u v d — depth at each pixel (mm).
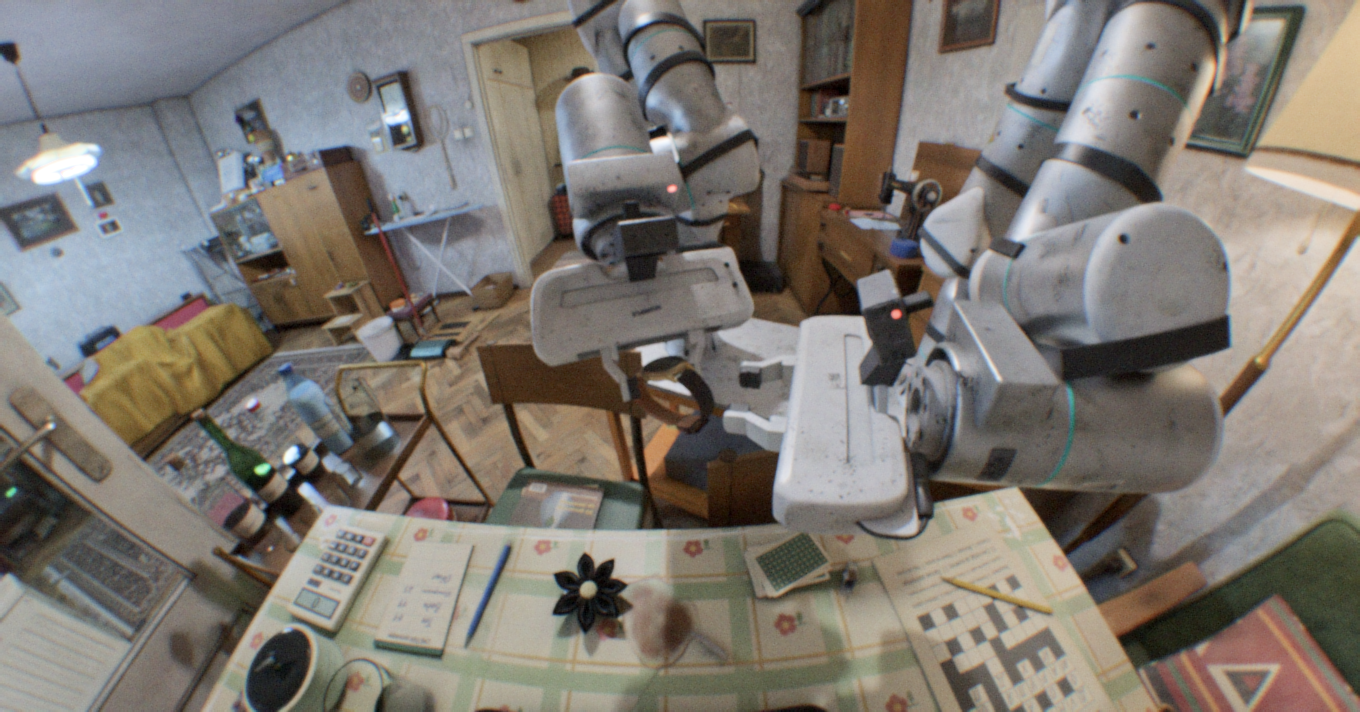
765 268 2767
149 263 1695
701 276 318
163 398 1530
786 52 2008
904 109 1480
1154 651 365
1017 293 219
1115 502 518
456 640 332
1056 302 171
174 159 1771
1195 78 119
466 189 2549
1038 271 190
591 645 337
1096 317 138
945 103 1190
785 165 2485
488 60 2423
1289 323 214
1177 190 447
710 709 280
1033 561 342
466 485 1382
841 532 179
